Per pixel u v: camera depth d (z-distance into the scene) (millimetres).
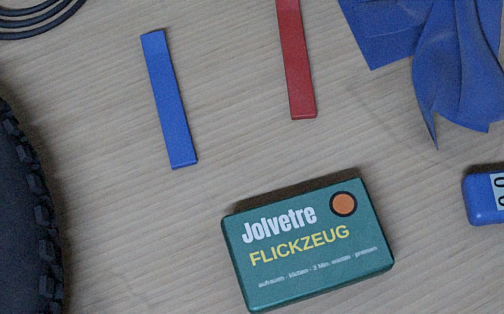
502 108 526
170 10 581
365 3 579
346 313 474
